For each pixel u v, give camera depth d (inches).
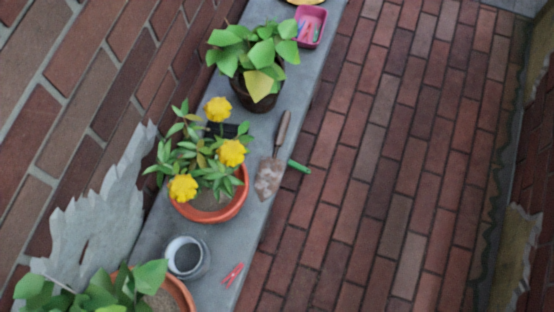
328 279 59.08
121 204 37.81
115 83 31.30
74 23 24.93
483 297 57.76
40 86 23.67
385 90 69.05
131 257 42.66
